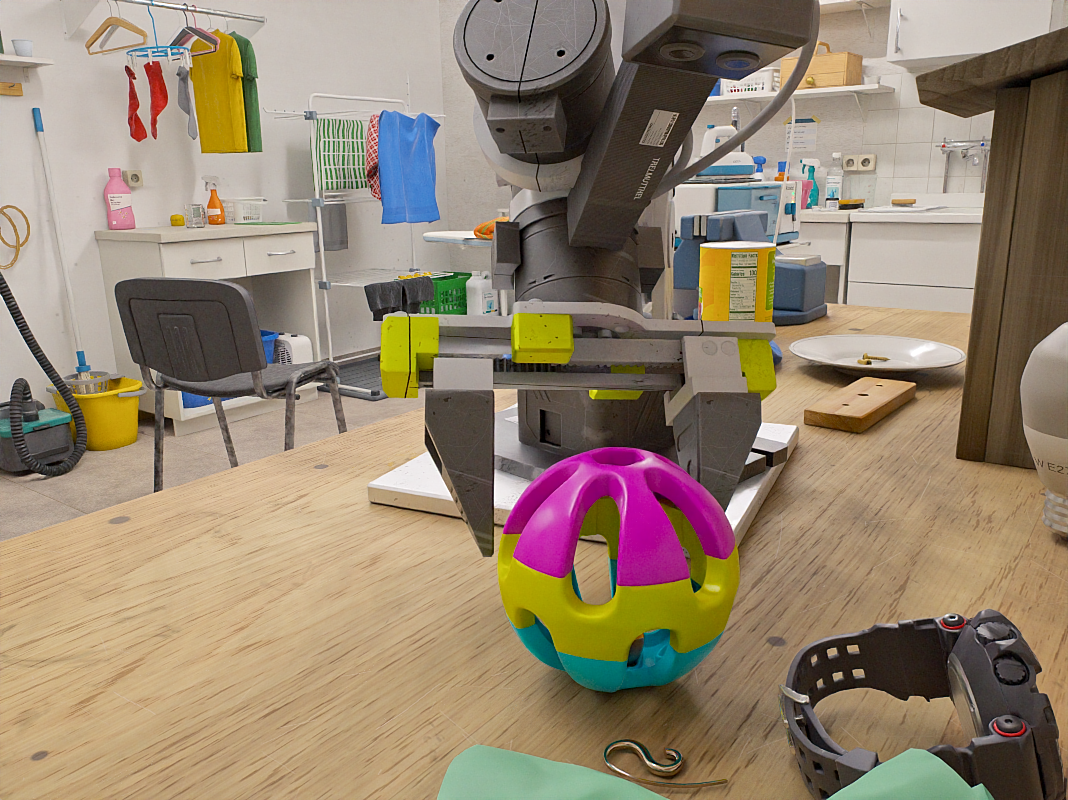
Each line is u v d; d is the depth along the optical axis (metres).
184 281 2.429
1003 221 0.484
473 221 5.445
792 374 0.752
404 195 4.255
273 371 2.774
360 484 0.504
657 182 0.316
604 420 0.459
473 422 0.317
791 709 0.251
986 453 0.516
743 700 0.290
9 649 0.332
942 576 0.375
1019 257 0.483
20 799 0.251
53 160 3.594
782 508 0.454
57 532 0.444
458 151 5.395
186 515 0.463
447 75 5.316
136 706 0.294
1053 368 0.378
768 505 0.459
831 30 3.924
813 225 3.586
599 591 0.368
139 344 2.614
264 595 0.371
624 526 0.262
